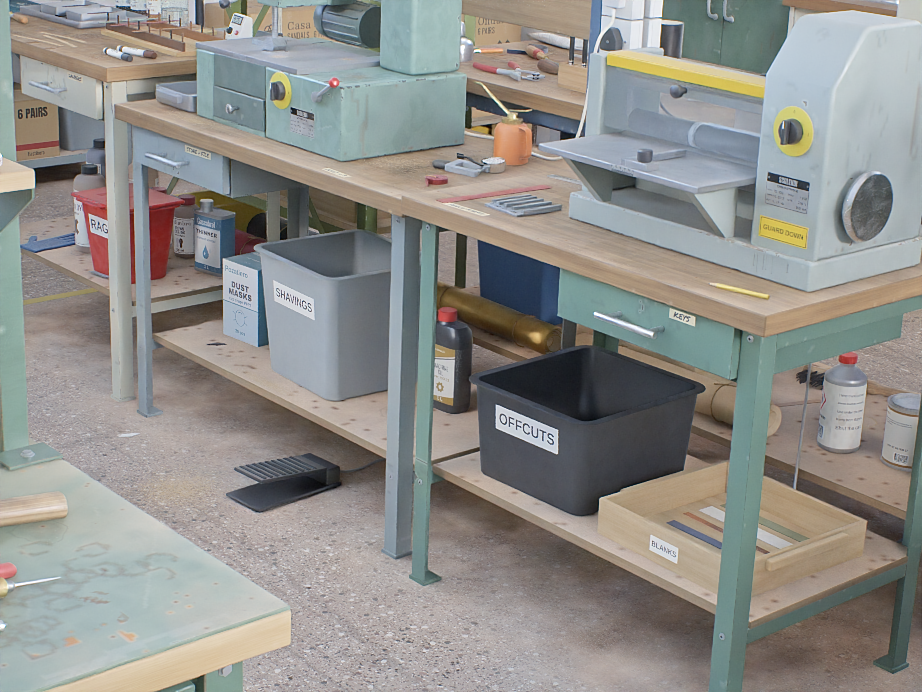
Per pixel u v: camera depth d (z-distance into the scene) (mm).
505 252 4454
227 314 4380
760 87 2868
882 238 2916
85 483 1756
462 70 4202
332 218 4658
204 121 4020
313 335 3964
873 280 2912
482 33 7296
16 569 1556
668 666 3292
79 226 4802
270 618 1512
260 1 3925
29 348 4858
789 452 3685
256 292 4278
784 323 2739
